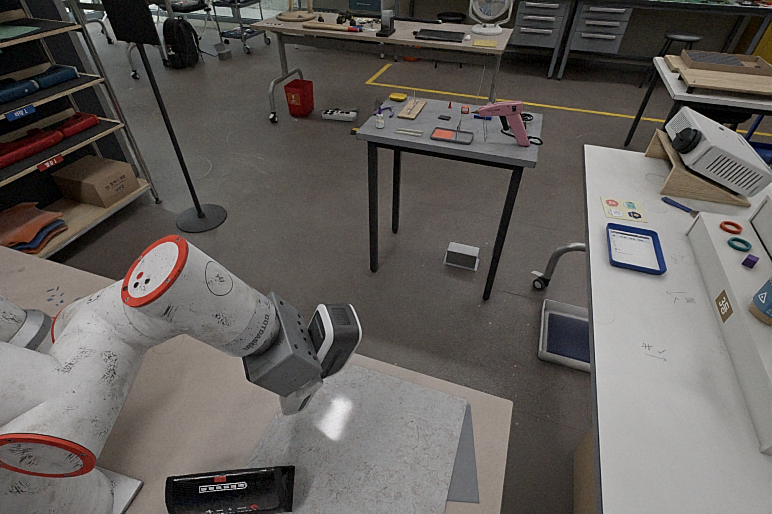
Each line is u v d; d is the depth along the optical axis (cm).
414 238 222.2
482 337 171.9
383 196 253.6
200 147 301.2
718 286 88.9
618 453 65.4
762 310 75.9
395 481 61.5
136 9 162.4
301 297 188.2
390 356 164.2
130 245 215.1
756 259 87.3
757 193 125.4
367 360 78.2
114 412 37.1
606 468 63.6
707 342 82.3
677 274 97.4
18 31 167.4
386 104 172.2
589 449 121.9
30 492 46.0
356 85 406.9
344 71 440.1
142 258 40.4
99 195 210.5
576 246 171.5
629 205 119.3
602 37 386.3
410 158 291.8
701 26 408.0
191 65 450.2
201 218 231.3
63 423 32.7
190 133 319.1
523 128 140.0
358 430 67.4
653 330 84.5
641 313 87.9
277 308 51.7
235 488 53.8
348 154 295.4
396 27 287.5
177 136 314.8
